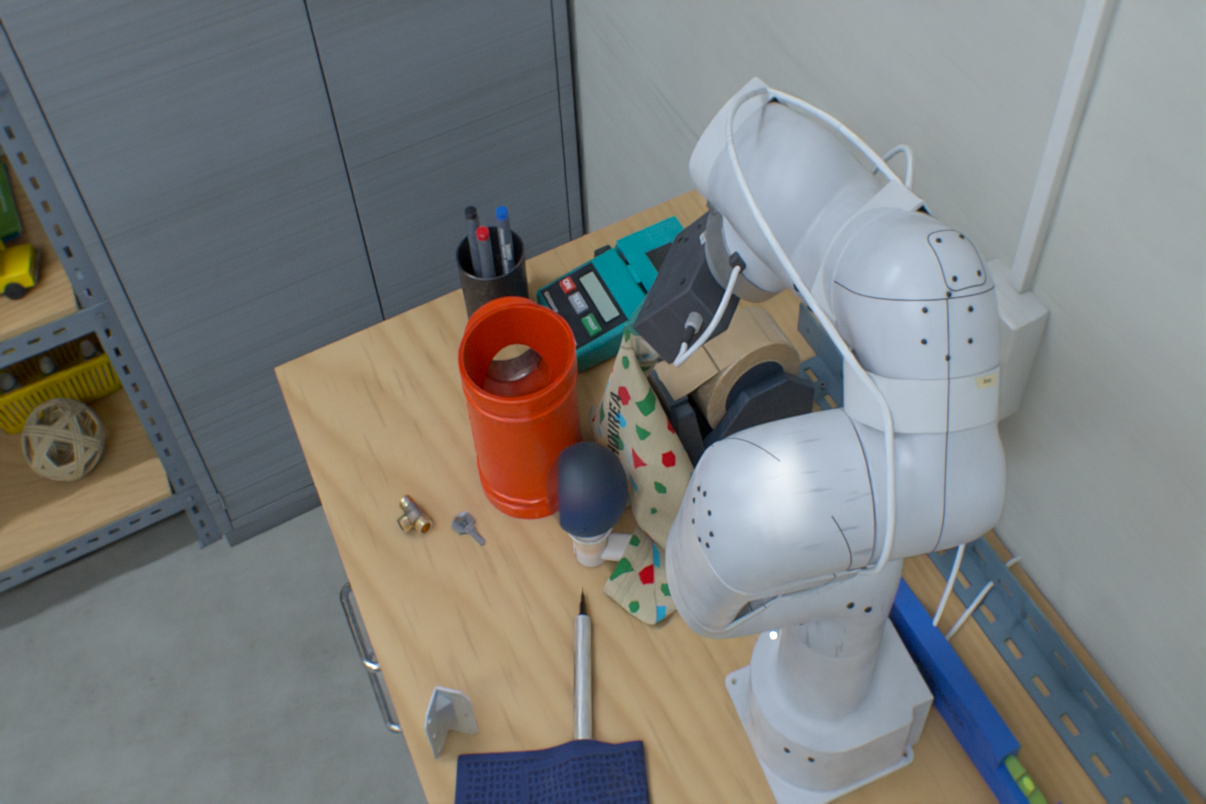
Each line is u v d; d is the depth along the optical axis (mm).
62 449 2058
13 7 1358
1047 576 1067
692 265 871
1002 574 1056
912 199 627
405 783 1840
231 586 2078
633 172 1741
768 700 944
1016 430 1036
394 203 1802
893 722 927
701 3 1339
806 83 1177
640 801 966
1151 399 861
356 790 1838
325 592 2060
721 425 1147
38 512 1992
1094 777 966
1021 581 1084
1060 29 822
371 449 1218
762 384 1136
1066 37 819
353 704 1927
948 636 1048
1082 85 806
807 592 730
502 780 991
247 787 1850
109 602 2071
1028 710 1008
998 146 928
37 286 1715
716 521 608
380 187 1770
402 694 1047
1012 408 1013
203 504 2062
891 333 582
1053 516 1027
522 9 1693
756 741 982
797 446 602
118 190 1566
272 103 1595
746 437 617
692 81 1434
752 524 594
